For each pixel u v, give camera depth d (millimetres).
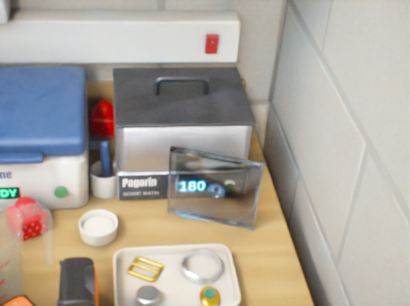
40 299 919
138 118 1014
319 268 1081
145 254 984
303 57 1134
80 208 1069
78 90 1091
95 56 1185
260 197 1119
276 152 1329
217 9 1221
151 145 1027
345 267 962
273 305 936
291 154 1227
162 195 1090
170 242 1021
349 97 926
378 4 824
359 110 891
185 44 1194
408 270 763
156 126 1005
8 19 1130
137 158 1038
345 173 950
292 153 1220
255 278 974
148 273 963
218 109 1048
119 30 1162
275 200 1115
